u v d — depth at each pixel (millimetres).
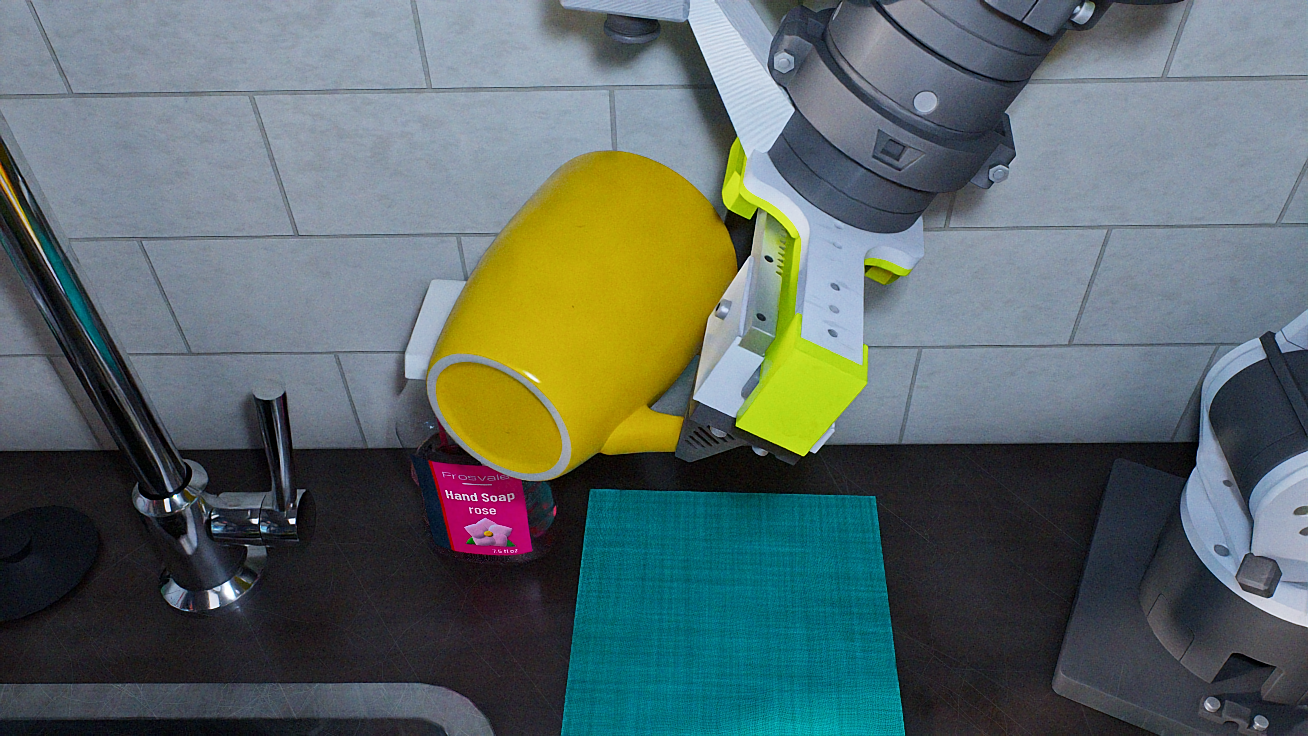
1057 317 522
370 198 475
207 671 499
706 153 457
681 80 432
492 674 495
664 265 368
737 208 327
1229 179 464
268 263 502
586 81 433
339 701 485
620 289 355
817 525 546
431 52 424
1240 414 408
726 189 327
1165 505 536
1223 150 453
